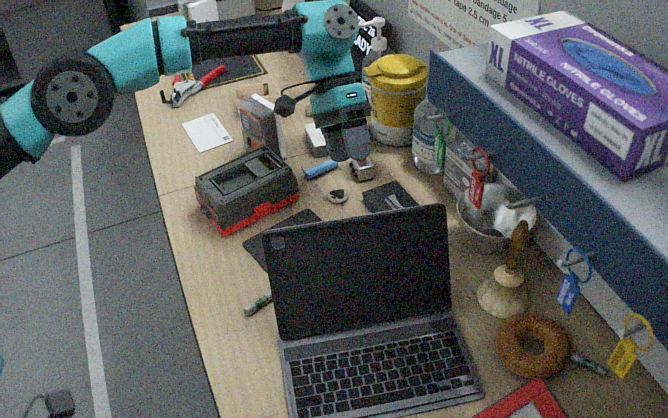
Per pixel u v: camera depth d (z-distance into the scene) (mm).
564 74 552
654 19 594
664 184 518
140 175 2499
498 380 735
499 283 794
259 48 762
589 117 537
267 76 1365
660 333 461
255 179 967
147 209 2326
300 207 1009
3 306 1958
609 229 495
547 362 714
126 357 1787
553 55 582
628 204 500
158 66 721
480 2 912
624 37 648
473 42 973
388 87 1032
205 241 958
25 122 676
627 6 626
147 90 1353
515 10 832
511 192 899
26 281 2049
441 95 729
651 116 492
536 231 903
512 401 577
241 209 948
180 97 1290
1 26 2748
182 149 1159
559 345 730
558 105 576
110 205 2357
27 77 2894
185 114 1259
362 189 1037
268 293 850
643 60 573
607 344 761
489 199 915
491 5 886
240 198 938
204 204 971
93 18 2850
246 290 874
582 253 515
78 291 2005
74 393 1685
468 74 683
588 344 765
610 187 518
